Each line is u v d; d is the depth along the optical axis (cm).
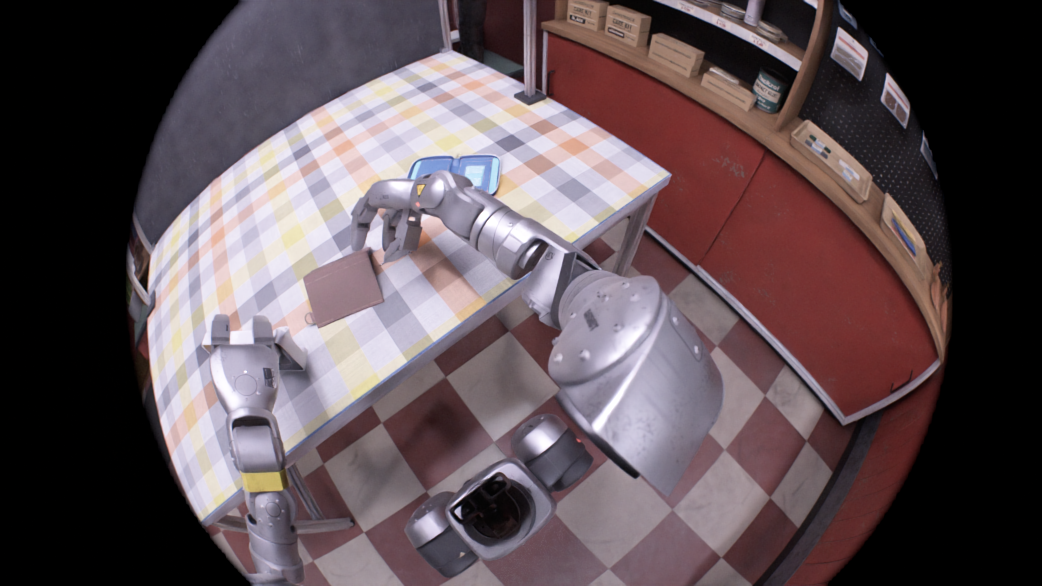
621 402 12.6
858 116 70.8
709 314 140.7
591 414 12.8
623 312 15.2
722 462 109.2
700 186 115.6
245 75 58.5
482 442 114.3
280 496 22.0
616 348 14.0
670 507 102.2
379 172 67.1
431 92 84.2
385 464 108.3
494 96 82.1
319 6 60.6
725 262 127.7
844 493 78.4
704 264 138.2
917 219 65.1
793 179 85.2
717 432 115.3
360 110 81.1
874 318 78.9
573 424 118.2
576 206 62.2
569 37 115.5
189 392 40.6
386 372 46.1
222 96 56.7
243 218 61.7
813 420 114.5
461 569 40.5
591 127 75.2
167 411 37.0
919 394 66.0
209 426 38.4
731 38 93.5
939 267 55.5
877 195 75.2
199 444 36.0
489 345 133.1
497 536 33.9
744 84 100.0
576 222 60.2
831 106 78.3
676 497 103.8
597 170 67.4
